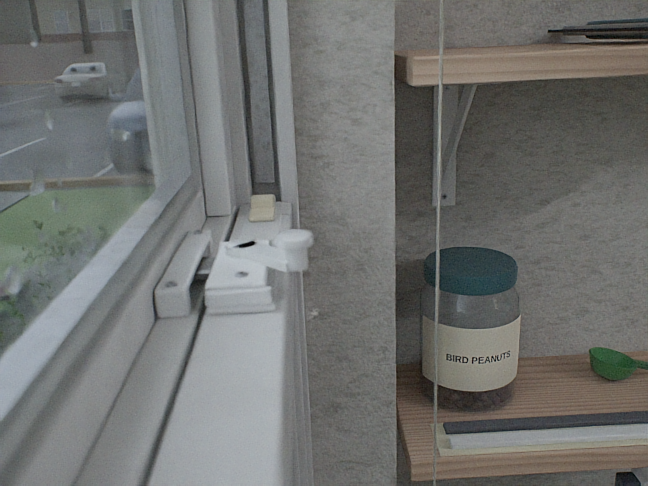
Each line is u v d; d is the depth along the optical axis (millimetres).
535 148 576
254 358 209
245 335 225
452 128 531
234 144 395
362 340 469
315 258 447
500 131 570
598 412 546
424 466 494
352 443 497
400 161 575
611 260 614
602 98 564
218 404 183
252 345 217
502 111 564
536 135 572
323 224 439
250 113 408
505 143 573
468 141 571
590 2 538
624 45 423
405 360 639
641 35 430
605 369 577
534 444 504
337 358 472
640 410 546
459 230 598
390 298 459
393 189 433
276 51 379
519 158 578
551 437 505
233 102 387
